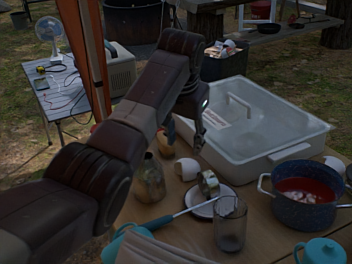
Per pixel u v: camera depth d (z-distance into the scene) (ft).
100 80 5.181
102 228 1.468
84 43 4.774
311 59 12.495
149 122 1.759
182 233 2.631
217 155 3.092
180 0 9.932
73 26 4.871
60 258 1.187
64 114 5.900
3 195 1.115
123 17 14.205
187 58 2.025
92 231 1.405
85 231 1.333
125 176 1.497
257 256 2.429
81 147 1.517
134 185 2.880
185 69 2.031
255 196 2.909
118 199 1.485
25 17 17.374
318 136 3.191
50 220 1.078
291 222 2.574
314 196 2.699
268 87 10.897
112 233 4.182
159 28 14.728
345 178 3.029
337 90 10.476
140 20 14.227
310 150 3.228
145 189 2.830
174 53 2.046
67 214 1.153
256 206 2.815
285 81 11.161
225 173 3.056
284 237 2.549
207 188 2.969
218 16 10.150
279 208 2.611
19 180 7.825
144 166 2.779
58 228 1.094
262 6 15.487
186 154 3.436
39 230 1.018
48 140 8.864
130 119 1.719
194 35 2.086
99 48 4.966
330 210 2.490
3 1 21.281
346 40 12.942
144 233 2.316
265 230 2.611
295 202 2.466
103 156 1.504
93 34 4.961
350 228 2.584
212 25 10.213
